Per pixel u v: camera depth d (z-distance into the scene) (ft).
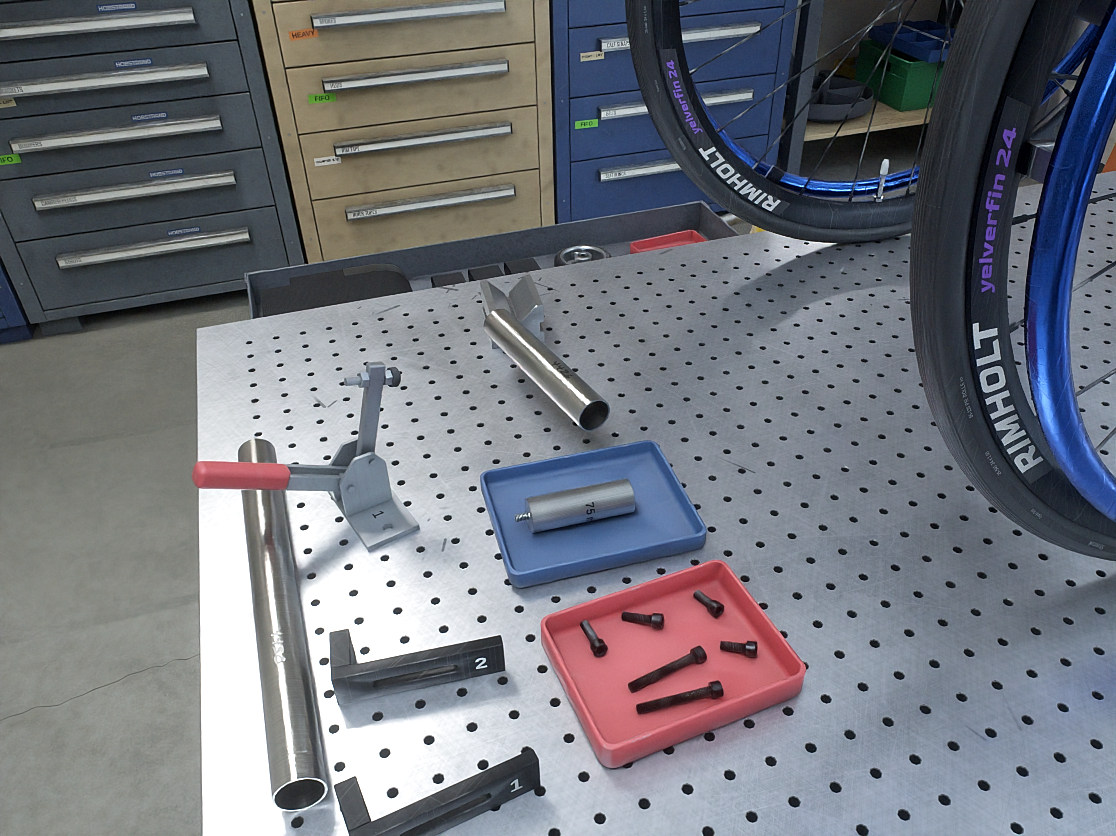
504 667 1.757
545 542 2.035
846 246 3.218
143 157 7.431
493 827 1.510
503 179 8.572
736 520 2.096
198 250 8.023
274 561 1.891
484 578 1.963
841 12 11.330
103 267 7.841
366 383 1.967
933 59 9.987
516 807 1.538
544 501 2.022
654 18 2.521
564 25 7.912
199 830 4.375
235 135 7.564
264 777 1.591
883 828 1.497
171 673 5.125
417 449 2.328
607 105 8.473
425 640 1.829
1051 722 1.653
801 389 2.514
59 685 5.072
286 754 1.526
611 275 3.073
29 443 6.861
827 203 3.097
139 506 6.267
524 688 1.732
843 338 2.724
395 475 2.246
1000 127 1.239
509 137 8.350
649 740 1.573
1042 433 1.619
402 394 2.527
